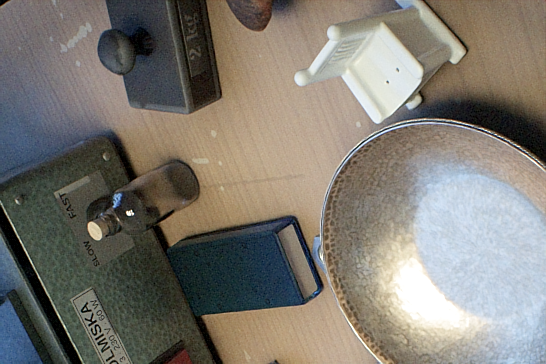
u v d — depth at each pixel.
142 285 0.791
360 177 0.611
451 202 0.608
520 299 0.613
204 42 0.661
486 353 0.640
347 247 0.649
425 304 0.659
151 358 0.794
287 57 0.635
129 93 0.693
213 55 0.672
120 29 0.665
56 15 0.760
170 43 0.641
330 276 0.653
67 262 0.740
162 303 0.806
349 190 0.619
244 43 0.652
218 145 0.719
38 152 0.873
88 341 0.750
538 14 0.512
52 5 0.757
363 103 0.559
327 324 0.743
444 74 0.567
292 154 0.676
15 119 0.869
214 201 0.754
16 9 0.788
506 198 0.581
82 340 0.746
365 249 0.651
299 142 0.666
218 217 0.761
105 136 0.780
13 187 0.711
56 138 0.844
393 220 0.638
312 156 0.665
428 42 0.543
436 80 0.572
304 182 0.682
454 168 0.590
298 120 0.656
